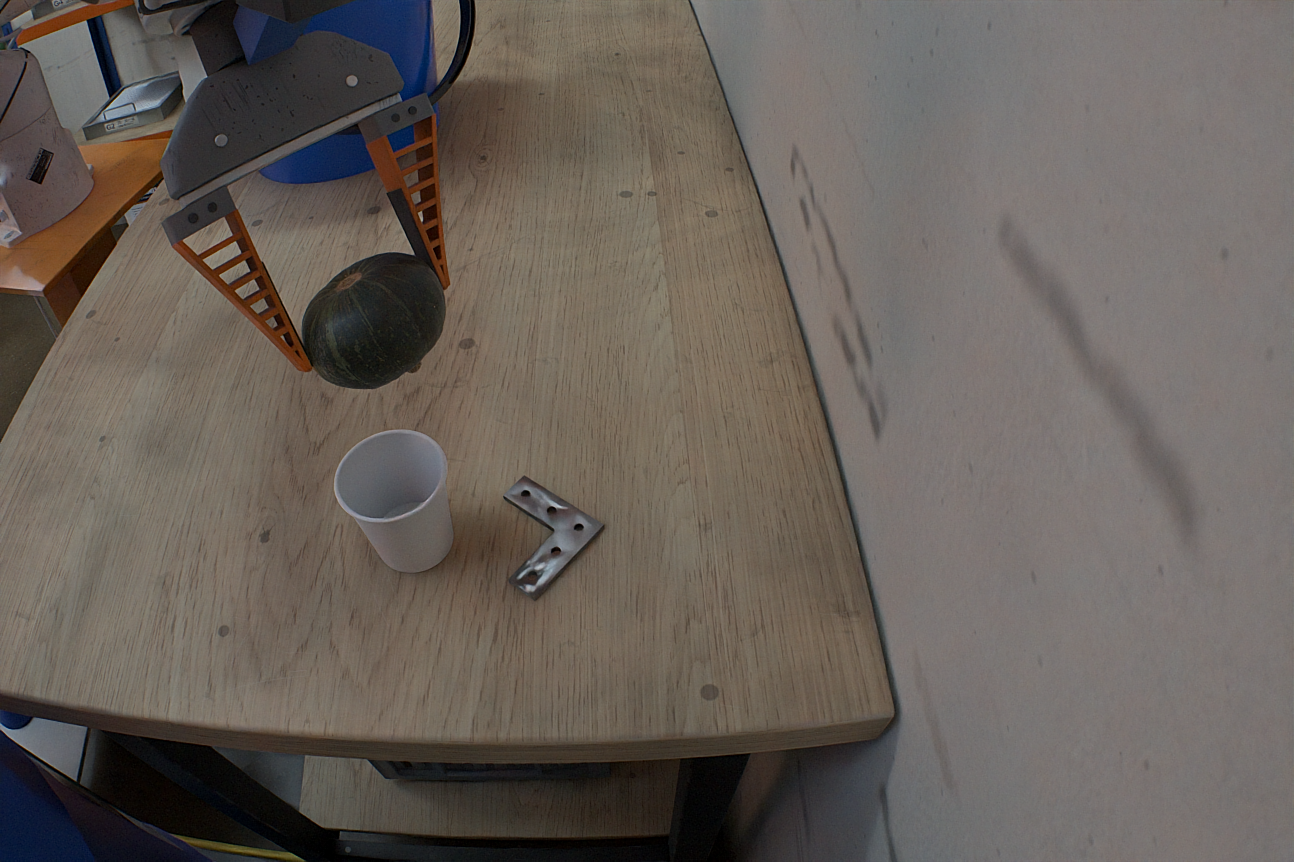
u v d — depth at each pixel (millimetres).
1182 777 154
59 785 467
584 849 921
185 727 366
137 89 1882
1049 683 232
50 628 392
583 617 415
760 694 385
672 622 413
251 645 397
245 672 386
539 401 520
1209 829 138
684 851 818
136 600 411
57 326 2010
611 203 679
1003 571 271
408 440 424
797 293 589
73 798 471
